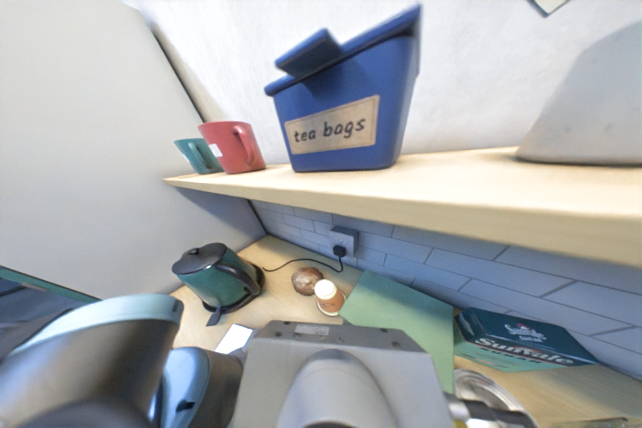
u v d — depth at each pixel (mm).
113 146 314
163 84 348
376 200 64
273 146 348
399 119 89
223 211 539
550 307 222
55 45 244
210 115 410
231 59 268
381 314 234
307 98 102
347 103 92
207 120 433
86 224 312
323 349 102
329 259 514
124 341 70
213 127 190
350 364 86
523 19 112
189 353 164
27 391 51
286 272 481
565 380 217
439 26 134
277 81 104
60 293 309
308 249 610
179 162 407
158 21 307
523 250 196
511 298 247
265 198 121
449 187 58
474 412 82
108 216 333
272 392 93
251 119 333
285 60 77
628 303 172
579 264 174
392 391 88
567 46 110
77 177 290
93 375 58
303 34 190
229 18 227
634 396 198
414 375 91
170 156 389
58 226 287
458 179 67
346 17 161
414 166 111
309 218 441
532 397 207
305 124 114
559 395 206
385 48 70
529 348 166
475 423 153
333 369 80
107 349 65
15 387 51
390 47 69
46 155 261
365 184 78
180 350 168
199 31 269
